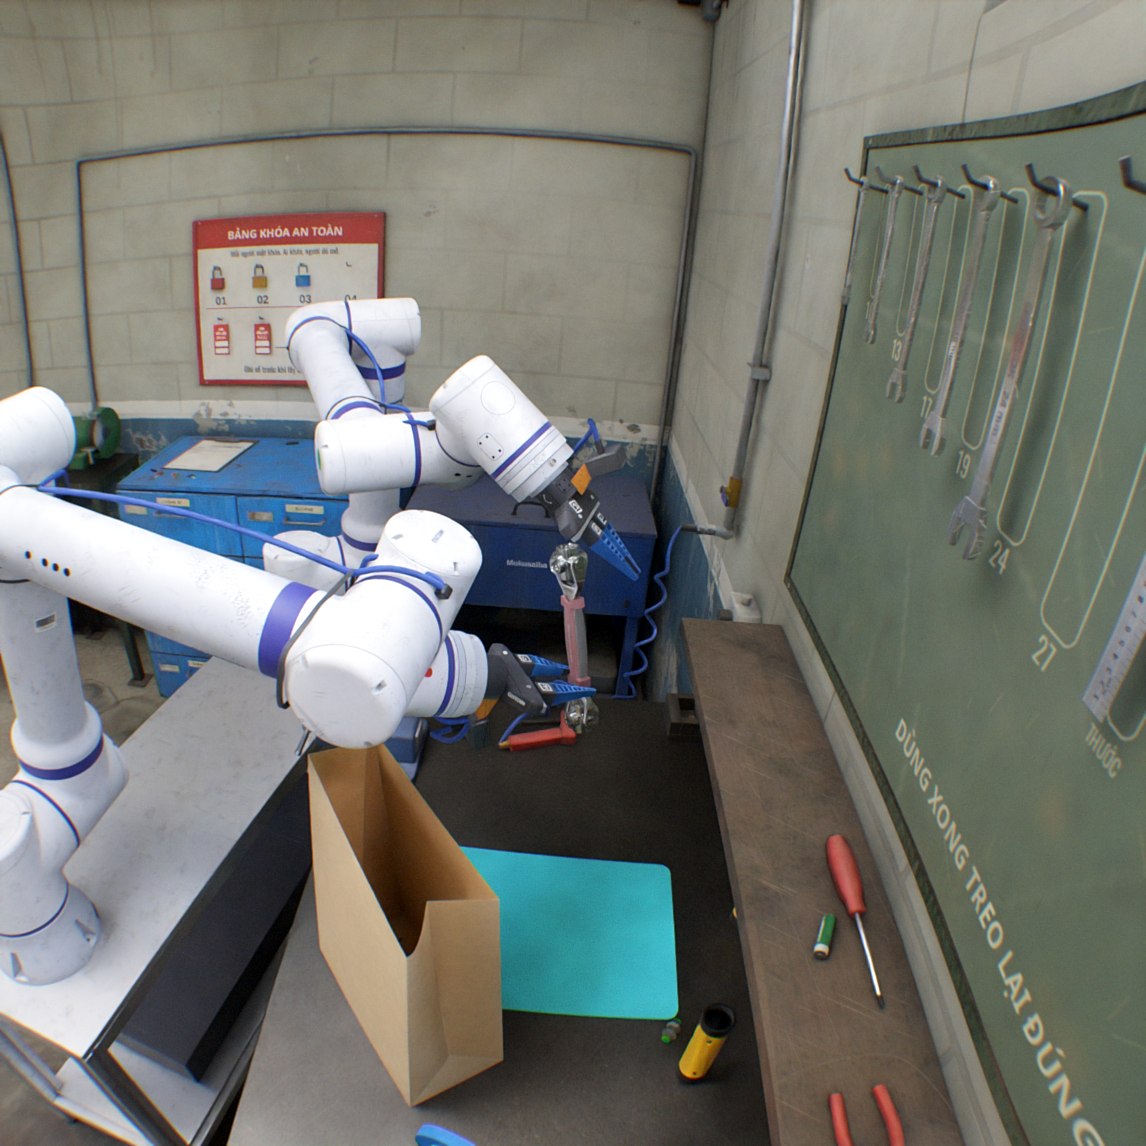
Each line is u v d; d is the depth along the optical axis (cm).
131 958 98.2
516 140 201.7
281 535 170.5
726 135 169.2
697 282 208.9
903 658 71.0
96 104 187.1
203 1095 122.9
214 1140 125.5
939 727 62.1
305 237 215.1
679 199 210.2
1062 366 44.9
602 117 197.5
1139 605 33.4
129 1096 93.4
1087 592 42.3
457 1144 60.1
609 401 244.5
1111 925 34.7
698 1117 72.1
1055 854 42.0
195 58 182.2
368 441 90.1
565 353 236.6
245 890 163.2
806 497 104.0
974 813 54.0
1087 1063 34.1
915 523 70.2
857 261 85.4
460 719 82.6
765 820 78.9
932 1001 55.9
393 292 226.5
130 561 57.7
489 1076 76.0
